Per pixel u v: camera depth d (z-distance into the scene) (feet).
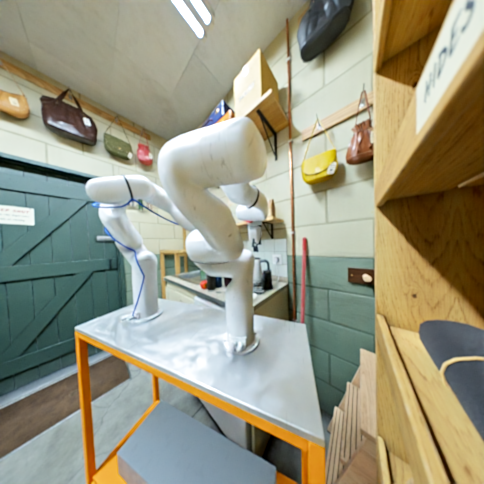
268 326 1.679
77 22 3.099
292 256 3.306
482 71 0.195
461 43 0.206
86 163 4.602
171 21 3.133
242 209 1.769
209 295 2.799
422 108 0.321
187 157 0.644
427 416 0.482
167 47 3.540
